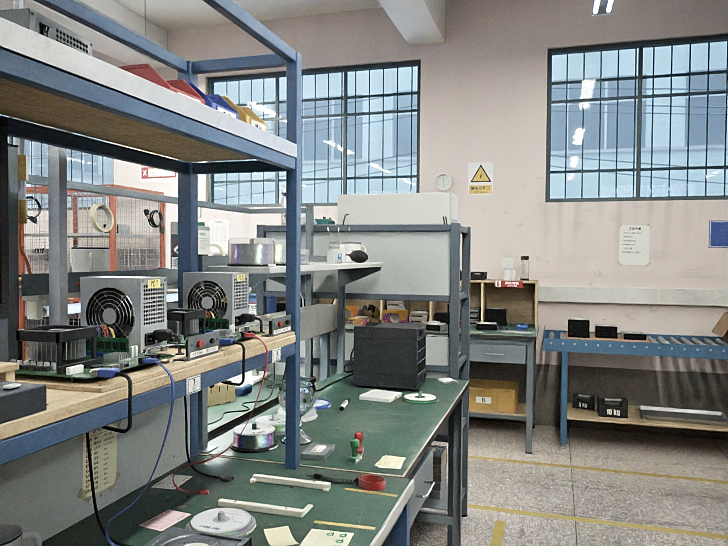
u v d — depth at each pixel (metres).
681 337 4.616
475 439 4.604
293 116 1.612
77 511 1.312
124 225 5.381
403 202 3.032
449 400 2.429
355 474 1.606
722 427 4.172
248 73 5.691
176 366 1.118
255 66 1.644
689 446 4.469
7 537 1.090
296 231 1.619
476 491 3.592
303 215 3.111
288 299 1.629
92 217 2.081
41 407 0.823
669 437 4.688
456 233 2.843
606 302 4.807
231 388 2.509
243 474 1.601
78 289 1.520
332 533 1.263
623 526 3.137
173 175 5.921
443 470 3.120
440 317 4.947
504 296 5.003
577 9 4.856
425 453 2.002
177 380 1.116
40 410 0.821
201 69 1.689
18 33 0.774
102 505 1.385
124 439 1.453
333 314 2.962
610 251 4.833
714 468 4.008
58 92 0.847
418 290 2.923
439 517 2.851
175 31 5.877
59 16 4.642
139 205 6.039
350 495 1.466
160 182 5.966
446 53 5.155
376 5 5.265
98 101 0.915
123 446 1.450
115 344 1.140
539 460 4.142
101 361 1.061
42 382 0.970
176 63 1.644
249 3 5.241
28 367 1.003
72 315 5.765
